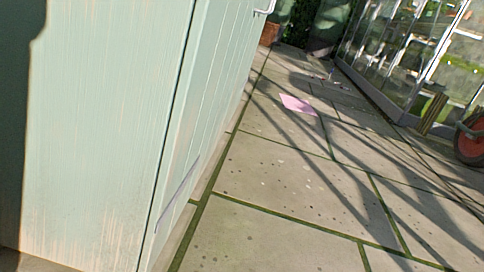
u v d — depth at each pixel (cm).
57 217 40.9
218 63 44.9
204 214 68.7
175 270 53.2
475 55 445.7
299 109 171.4
